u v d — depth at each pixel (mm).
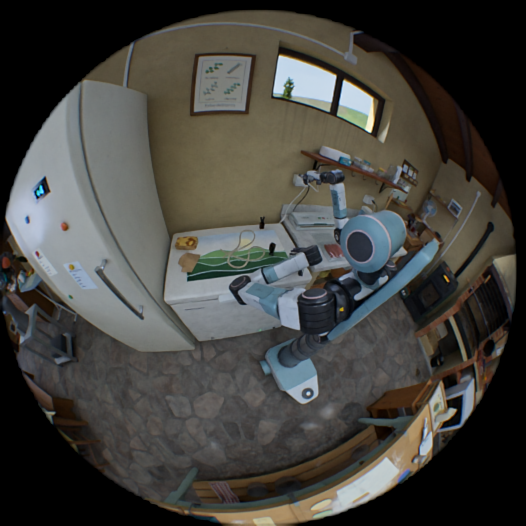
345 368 1265
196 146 717
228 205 1104
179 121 559
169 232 1123
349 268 1594
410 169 1020
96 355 945
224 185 976
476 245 641
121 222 405
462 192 691
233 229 1106
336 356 1355
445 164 803
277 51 269
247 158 864
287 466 582
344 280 399
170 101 436
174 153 704
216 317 986
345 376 1206
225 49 229
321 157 765
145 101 317
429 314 1594
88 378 723
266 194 1108
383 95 450
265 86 491
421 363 1152
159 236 818
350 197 1276
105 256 342
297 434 832
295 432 847
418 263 187
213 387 1093
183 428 771
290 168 978
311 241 1063
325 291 375
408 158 921
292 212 1145
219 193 1011
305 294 381
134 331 760
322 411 978
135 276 501
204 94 462
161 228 858
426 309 1349
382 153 906
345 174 1073
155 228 754
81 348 902
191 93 430
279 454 687
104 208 296
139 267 542
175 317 931
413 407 445
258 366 1269
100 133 169
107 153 241
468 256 821
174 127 577
